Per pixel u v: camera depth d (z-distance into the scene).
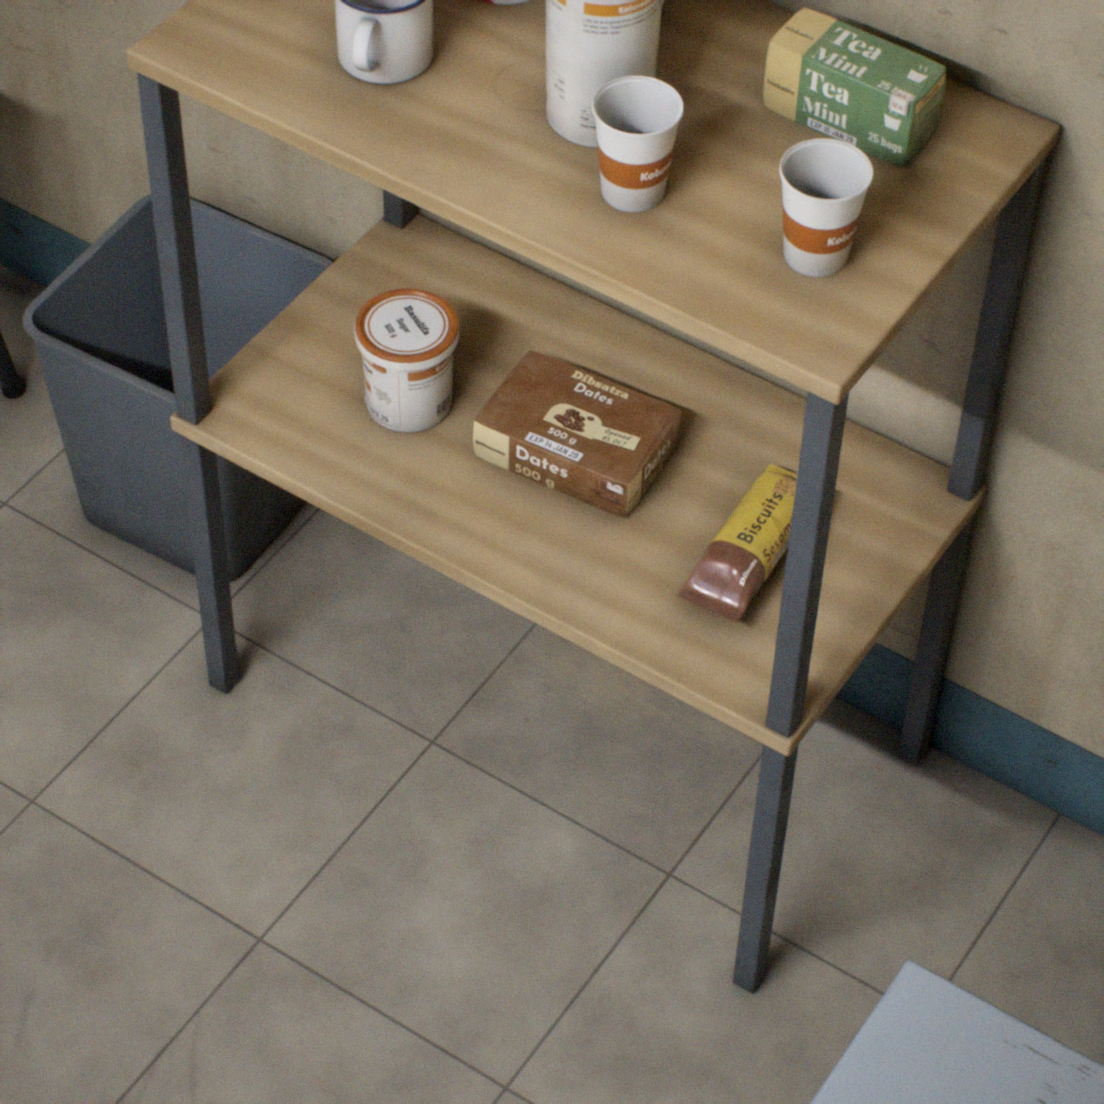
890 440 2.646
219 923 2.754
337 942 2.743
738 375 2.699
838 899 2.794
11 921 2.749
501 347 2.715
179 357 2.574
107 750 2.893
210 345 3.130
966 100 2.297
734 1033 2.687
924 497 2.598
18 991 2.696
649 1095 2.639
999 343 2.441
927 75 2.210
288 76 2.293
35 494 3.129
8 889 2.774
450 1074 2.648
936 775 2.901
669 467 2.615
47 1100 2.617
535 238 2.170
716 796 2.875
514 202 2.197
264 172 2.955
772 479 2.537
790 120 2.274
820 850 2.834
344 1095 2.630
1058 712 2.772
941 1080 1.633
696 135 2.258
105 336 3.022
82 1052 2.653
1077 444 2.514
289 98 2.274
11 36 3.062
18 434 3.190
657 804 2.866
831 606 2.506
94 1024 2.674
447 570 2.535
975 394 2.499
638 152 2.138
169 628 3.004
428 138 2.246
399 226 2.825
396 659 2.985
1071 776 2.824
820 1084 2.652
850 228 2.116
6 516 3.106
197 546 2.779
